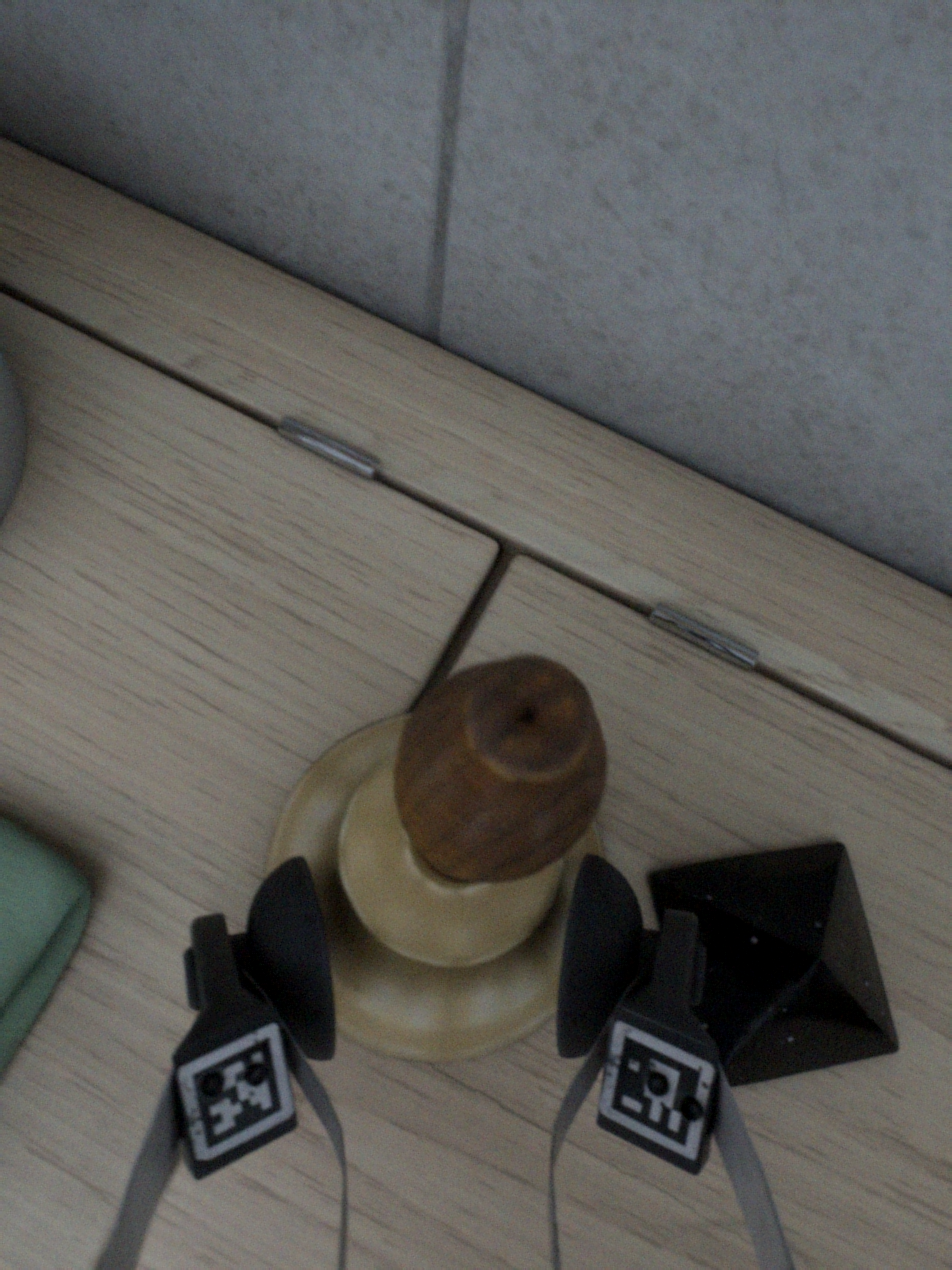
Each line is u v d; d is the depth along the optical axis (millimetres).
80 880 232
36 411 285
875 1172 235
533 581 278
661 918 248
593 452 293
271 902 198
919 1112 240
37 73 285
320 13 221
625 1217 228
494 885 192
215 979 182
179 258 305
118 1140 227
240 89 253
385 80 229
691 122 200
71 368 290
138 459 282
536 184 233
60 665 262
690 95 195
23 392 287
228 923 244
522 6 196
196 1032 169
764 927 231
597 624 275
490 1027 231
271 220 293
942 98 172
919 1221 232
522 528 283
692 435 285
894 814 264
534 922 197
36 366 290
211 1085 168
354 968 223
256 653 266
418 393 295
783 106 188
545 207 238
